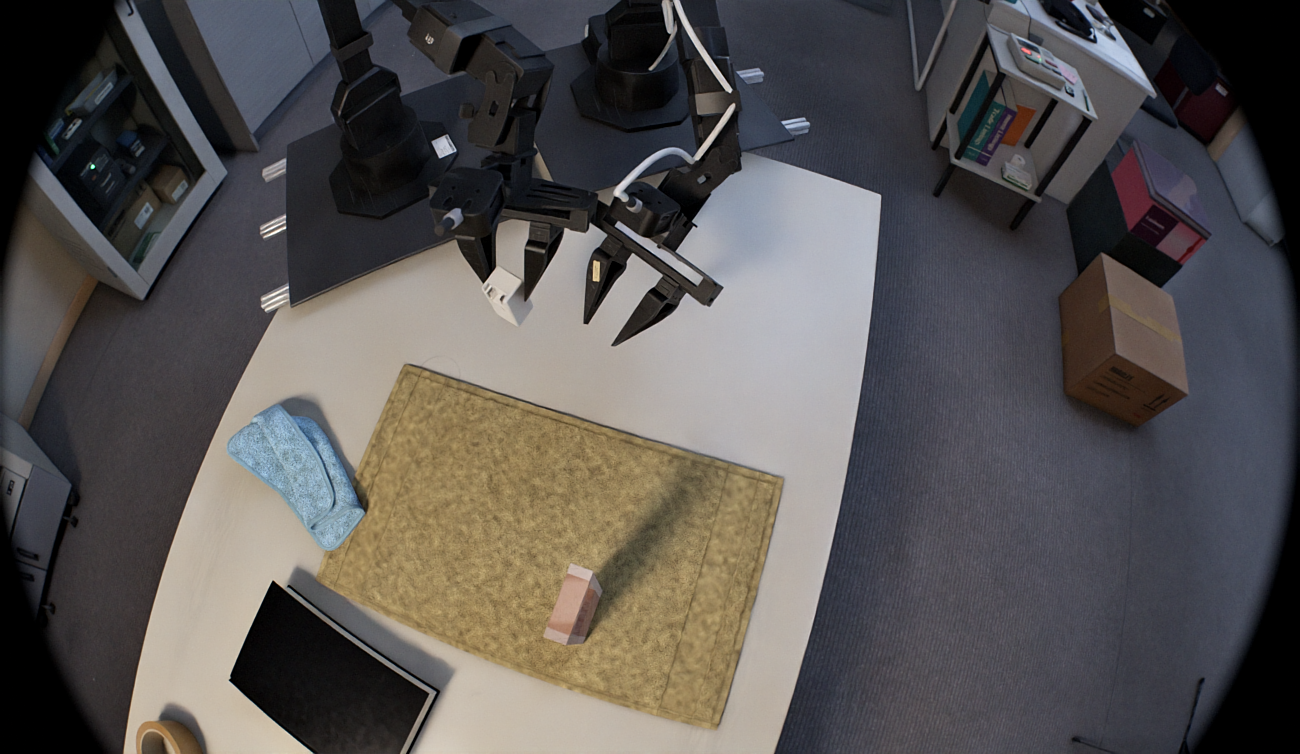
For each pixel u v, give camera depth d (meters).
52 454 1.299
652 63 0.793
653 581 0.597
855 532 1.364
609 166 0.803
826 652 1.241
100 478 1.292
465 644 0.558
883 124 2.004
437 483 0.630
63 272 1.406
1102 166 1.618
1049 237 1.828
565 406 0.679
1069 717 1.127
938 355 1.581
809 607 0.592
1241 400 1.584
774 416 0.683
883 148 1.940
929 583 1.309
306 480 0.610
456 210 0.383
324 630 0.518
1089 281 1.502
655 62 0.763
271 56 1.690
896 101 2.082
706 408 0.684
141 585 1.175
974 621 1.264
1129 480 1.428
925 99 2.113
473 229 0.397
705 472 0.648
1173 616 1.225
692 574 0.601
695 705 0.542
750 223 0.802
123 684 1.030
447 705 0.532
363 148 0.709
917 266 1.712
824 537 0.625
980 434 1.482
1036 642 1.231
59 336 1.449
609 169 0.801
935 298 1.665
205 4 1.233
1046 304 1.690
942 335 1.610
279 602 0.524
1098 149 1.620
